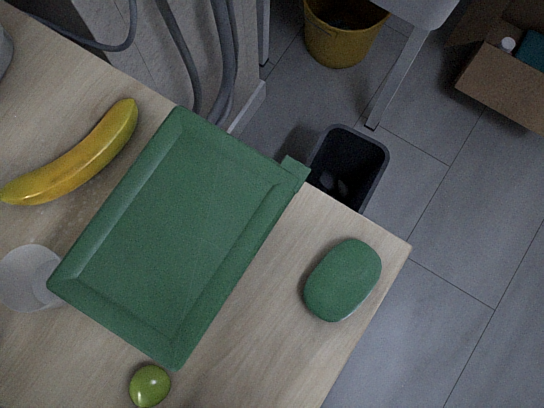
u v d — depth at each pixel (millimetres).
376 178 1157
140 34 725
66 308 487
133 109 507
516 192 1466
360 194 1281
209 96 1119
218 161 392
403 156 1484
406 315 1389
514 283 1411
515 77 1310
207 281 373
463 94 1527
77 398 470
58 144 521
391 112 1512
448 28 1573
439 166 1479
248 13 1049
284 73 1534
